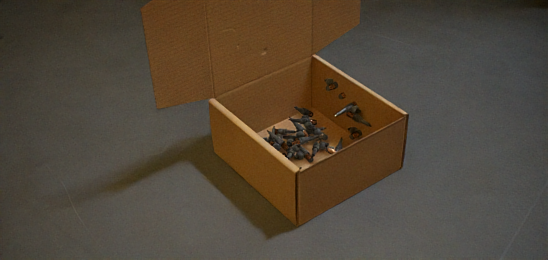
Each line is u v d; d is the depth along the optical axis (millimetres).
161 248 985
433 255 959
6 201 1071
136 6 1553
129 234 1008
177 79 1016
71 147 1169
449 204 1036
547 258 949
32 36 1464
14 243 1002
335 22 1160
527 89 1258
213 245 987
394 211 1028
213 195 1067
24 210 1054
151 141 1175
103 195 1075
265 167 1008
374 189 1066
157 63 979
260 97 1143
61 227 1024
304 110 1186
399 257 958
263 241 990
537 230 989
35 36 1463
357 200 1048
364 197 1053
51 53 1408
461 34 1415
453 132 1168
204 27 1003
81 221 1032
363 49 1382
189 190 1077
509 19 1456
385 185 1072
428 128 1179
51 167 1131
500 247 967
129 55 1392
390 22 1462
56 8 1558
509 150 1127
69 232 1015
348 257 961
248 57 1084
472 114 1205
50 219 1038
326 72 1155
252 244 986
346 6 1156
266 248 979
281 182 986
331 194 1018
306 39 1142
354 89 1110
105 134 1194
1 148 1173
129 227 1019
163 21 951
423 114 1210
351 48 1386
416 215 1020
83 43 1434
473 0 1525
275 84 1150
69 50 1415
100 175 1111
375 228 1002
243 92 1114
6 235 1015
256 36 1072
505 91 1255
